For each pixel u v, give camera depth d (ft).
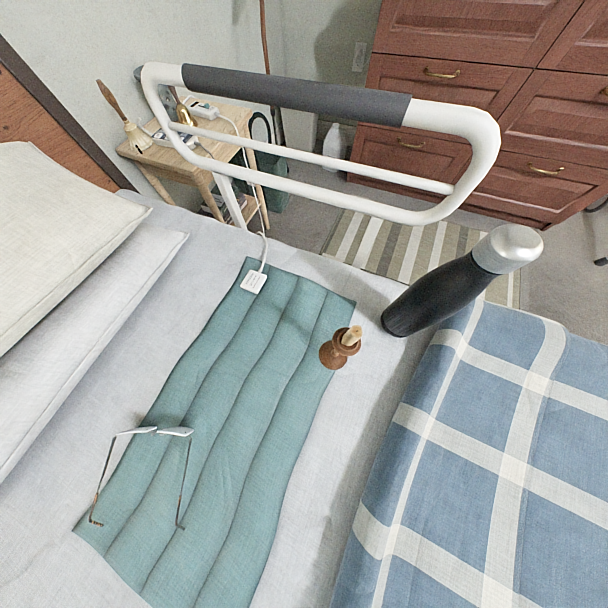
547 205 3.409
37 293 0.912
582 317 3.124
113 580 0.943
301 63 4.270
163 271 1.623
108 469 1.111
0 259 0.849
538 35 2.184
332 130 4.206
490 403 1.092
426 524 0.919
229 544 0.953
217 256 1.660
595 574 0.845
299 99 0.876
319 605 0.871
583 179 2.958
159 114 1.280
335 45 3.846
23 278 0.873
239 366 1.283
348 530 0.960
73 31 1.753
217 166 1.451
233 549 0.945
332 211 4.316
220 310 1.441
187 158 1.501
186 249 1.716
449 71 2.642
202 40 2.720
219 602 0.879
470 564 0.860
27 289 0.884
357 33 3.610
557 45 2.186
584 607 0.812
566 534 0.896
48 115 1.616
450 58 2.552
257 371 1.264
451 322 1.175
